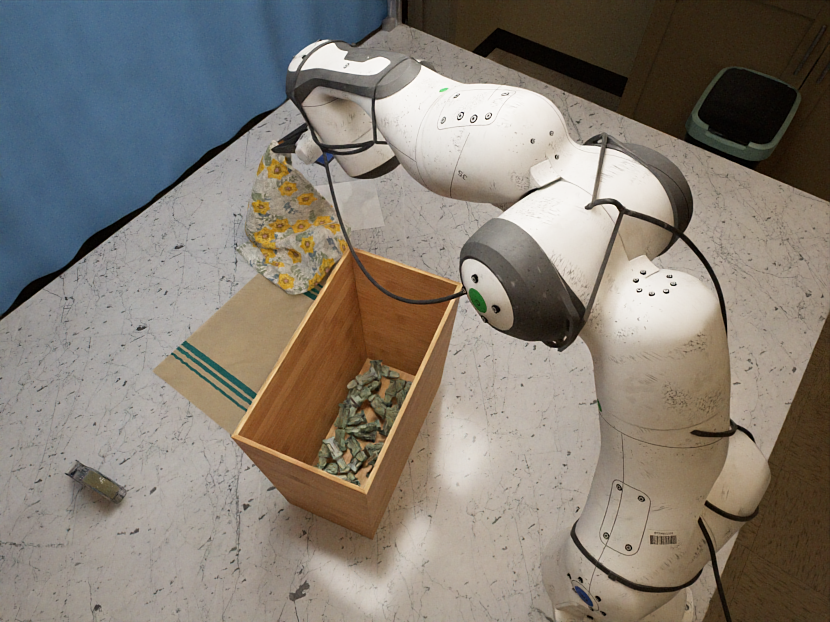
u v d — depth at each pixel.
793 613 1.682
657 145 1.439
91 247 1.621
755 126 1.907
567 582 0.831
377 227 1.294
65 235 1.210
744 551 1.772
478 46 2.974
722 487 0.598
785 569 1.745
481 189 0.527
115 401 1.068
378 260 0.860
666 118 2.417
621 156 0.506
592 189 0.480
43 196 1.134
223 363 1.110
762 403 1.071
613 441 0.535
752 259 1.250
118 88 1.139
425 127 0.558
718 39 2.097
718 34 2.085
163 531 0.946
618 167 0.496
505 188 0.510
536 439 1.032
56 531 0.945
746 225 1.301
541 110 0.493
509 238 0.461
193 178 1.372
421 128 0.564
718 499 0.593
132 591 0.898
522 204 0.491
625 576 0.556
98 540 0.938
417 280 0.861
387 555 0.928
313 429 0.953
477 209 1.323
